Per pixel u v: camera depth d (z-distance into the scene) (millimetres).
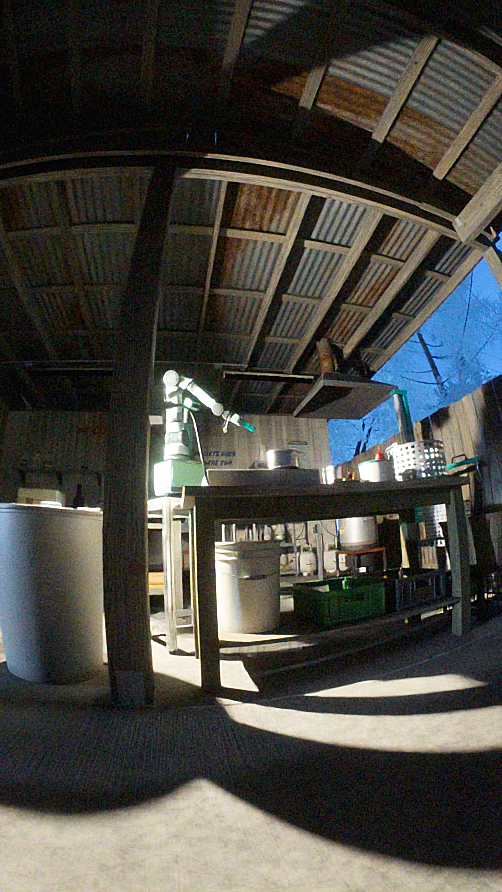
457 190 1997
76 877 148
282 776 512
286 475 1367
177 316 3762
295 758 584
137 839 284
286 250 2711
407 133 1693
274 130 1932
